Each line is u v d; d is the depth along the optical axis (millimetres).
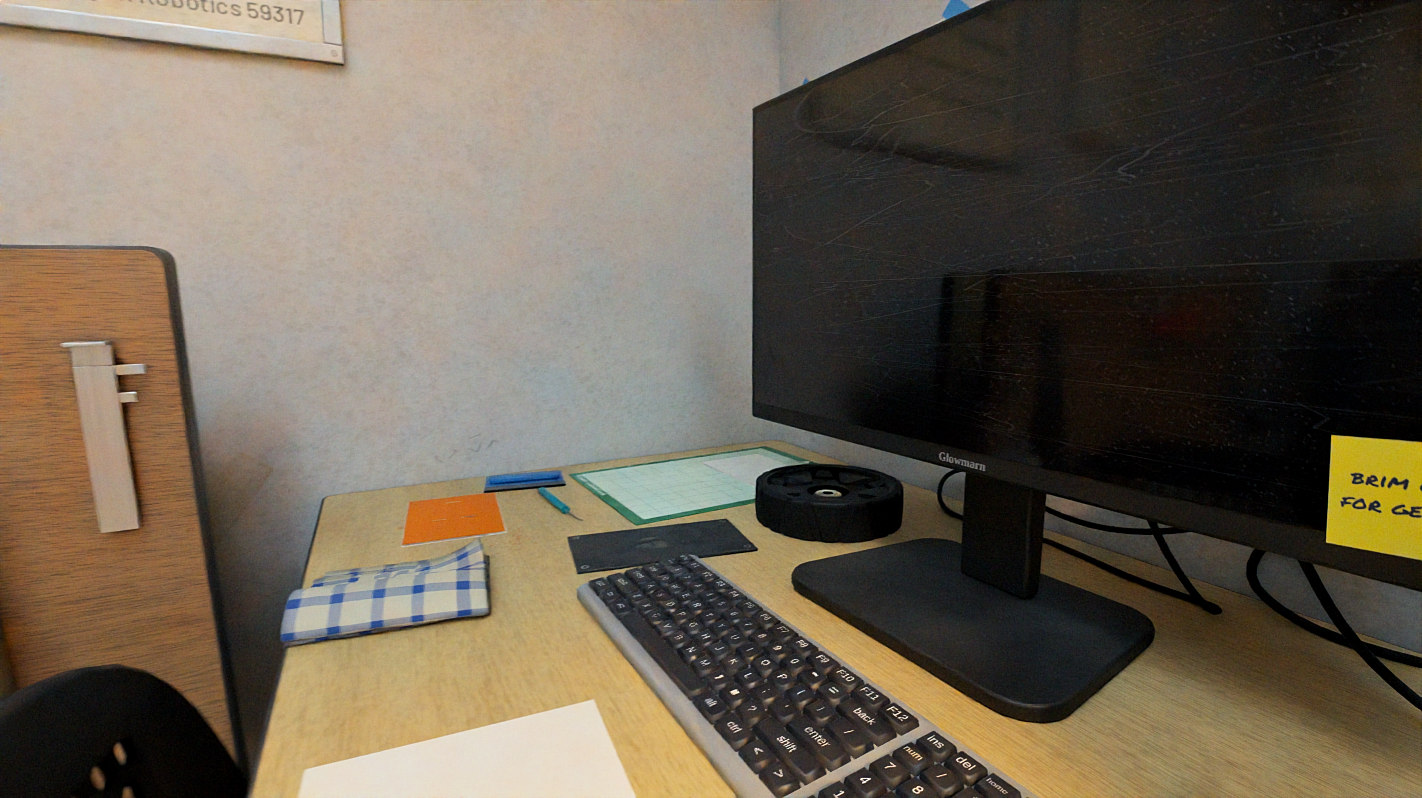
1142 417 351
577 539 630
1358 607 440
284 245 740
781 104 601
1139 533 515
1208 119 312
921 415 487
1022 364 412
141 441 476
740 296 1030
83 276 445
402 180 788
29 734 289
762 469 886
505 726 352
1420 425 256
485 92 818
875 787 284
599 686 392
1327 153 275
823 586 501
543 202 870
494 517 700
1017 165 403
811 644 401
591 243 908
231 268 719
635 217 933
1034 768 318
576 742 339
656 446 996
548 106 857
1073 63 367
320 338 769
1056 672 380
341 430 793
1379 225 262
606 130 897
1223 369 316
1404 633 419
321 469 788
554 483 825
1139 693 376
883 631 434
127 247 455
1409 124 251
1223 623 455
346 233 768
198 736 400
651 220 945
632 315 950
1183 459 335
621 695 383
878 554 563
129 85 657
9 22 600
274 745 338
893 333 505
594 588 497
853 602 474
